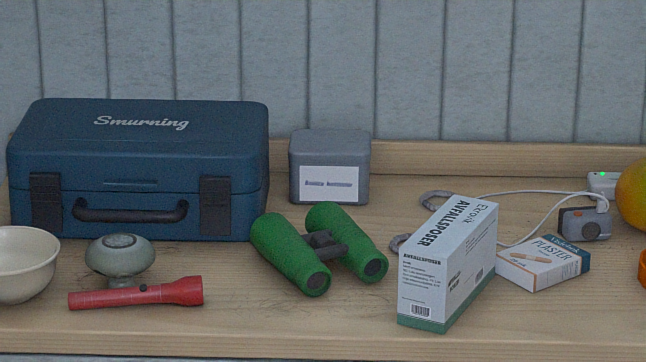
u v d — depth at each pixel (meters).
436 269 1.782
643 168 2.036
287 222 1.970
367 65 2.189
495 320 1.846
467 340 1.804
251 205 2.013
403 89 2.202
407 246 1.798
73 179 2.003
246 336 1.812
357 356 1.816
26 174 2.002
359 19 2.162
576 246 2.028
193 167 1.990
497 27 2.160
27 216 2.026
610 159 2.216
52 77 2.214
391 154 2.225
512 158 2.221
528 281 1.907
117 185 1.990
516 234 2.060
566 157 2.217
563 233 2.047
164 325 1.831
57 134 2.038
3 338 1.824
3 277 1.825
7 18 2.181
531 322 1.842
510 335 1.813
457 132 2.225
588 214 2.037
